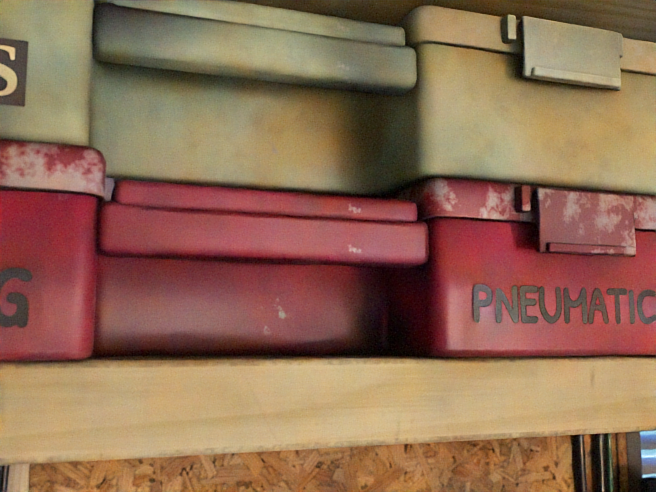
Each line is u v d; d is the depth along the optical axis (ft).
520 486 2.213
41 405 0.873
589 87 1.179
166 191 0.934
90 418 0.889
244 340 1.125
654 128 1.214
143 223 0.919
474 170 1.089
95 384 0.896
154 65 0.994
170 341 1.086
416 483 2.099
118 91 1.110
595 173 1.162
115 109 1.106
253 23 1.010
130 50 0.952
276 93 1.195
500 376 1.091
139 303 1.077
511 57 1.135
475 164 1.090
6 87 0.882
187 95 1.145
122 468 1.834
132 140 1.108
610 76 1.148
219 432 0.940
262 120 1.182
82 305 0.878
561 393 1.124
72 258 0.878
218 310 1.117
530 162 1.123
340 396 1.002
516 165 1.114
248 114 1.175
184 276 1.105
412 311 1.106
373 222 1.032
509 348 1.075
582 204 1.105
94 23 0.941
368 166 1.230
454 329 1.046
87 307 0.883
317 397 0.990
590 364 1.148
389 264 1.047
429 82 1.084
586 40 1.141
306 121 1.207
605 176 1.168
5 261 0.852
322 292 1.179
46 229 0.872
